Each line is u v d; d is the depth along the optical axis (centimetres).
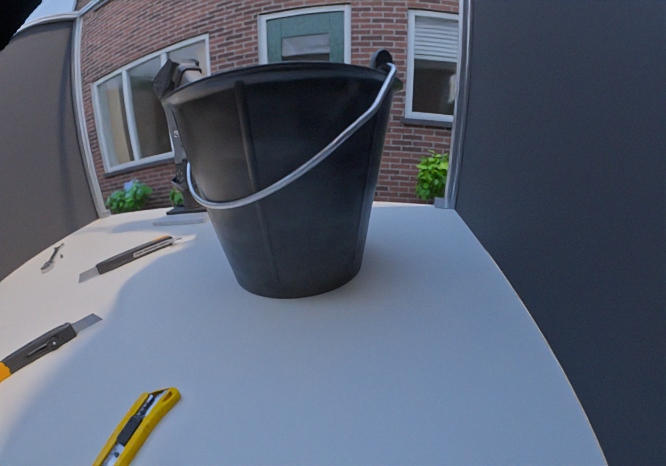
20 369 21.9
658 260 13.4
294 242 30.6
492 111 43.5
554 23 18.9
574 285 24.3
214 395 23.2
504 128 39.4
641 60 9.7
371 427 21.2
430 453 19.2
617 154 16.3
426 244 52.1
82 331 29.5
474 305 35.3
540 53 24.1
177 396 22.1
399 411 22.4
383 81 23.5
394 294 37.4
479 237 54.6
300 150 23.8
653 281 13.9
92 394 21.4
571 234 24.7
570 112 21.7
